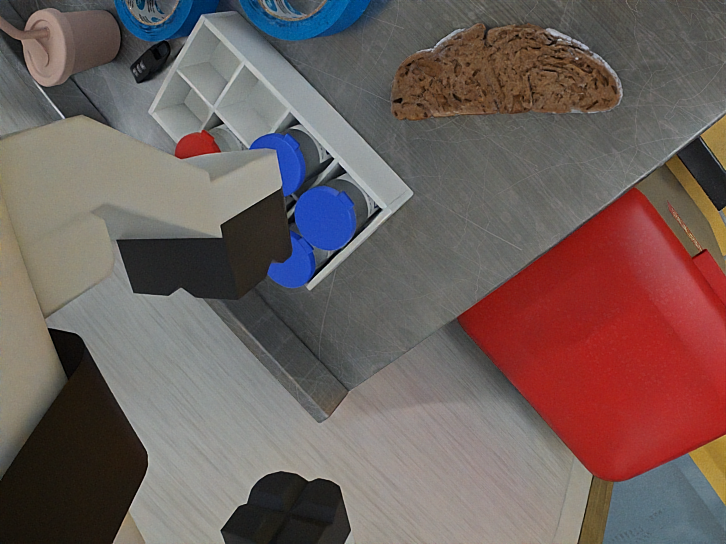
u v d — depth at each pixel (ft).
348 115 1.586
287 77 1.533
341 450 2.207
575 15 1.193
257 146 1.440
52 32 1.599
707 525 4.933
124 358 1.850
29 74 1.903
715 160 3.229
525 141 1.393
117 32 1.797
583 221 1.414
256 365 2.186
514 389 3.165
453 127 1.464
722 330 2.104
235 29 1.514
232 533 0.297
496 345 2.647
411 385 2.661
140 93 1.899
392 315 1.830
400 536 2.137
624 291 2.228
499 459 2.756
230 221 0.209
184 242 0.214
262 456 1.978
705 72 1.108
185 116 1.772
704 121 1.158
